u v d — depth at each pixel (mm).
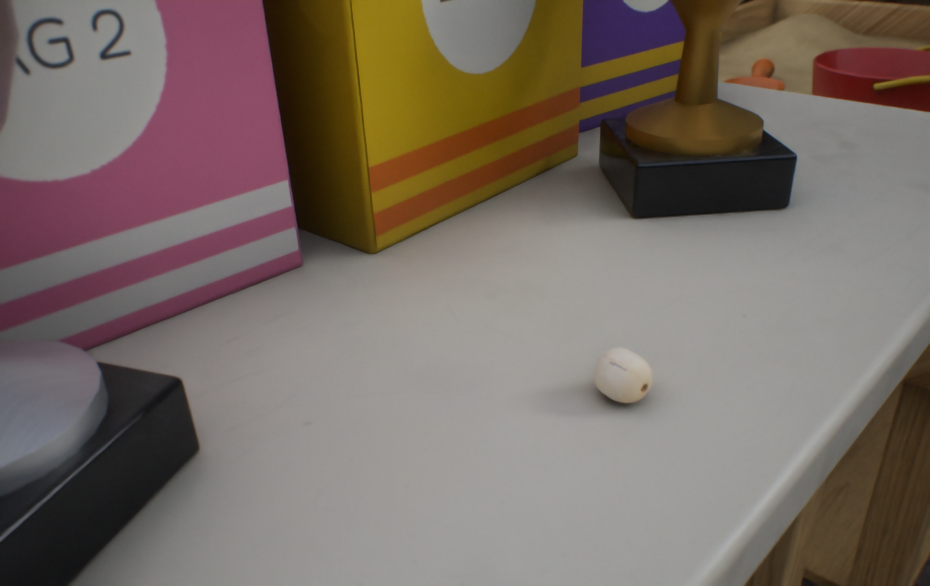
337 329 240
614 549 160
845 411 199
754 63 1111
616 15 381
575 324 237
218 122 238
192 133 234
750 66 1193
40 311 221
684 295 250
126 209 228
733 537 163
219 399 211
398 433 195
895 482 693
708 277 259
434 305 250
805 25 1251
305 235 301
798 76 1134
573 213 309
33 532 146
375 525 169
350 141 266
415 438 194
